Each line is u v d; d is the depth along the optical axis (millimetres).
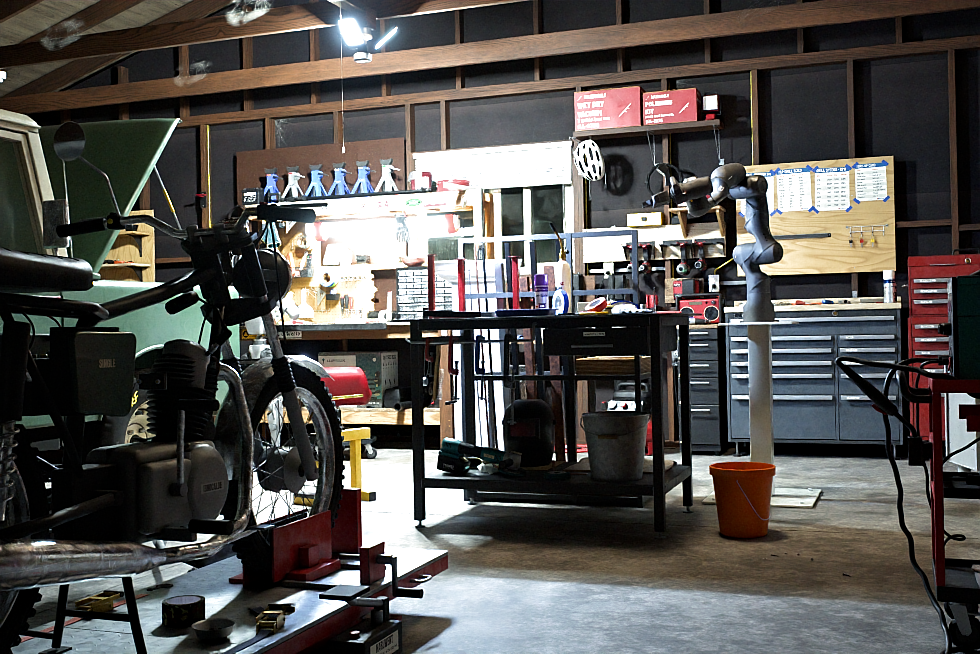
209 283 2706
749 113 7431
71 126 2681
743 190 5206
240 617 2657
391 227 7990
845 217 7121
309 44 8617
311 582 2947
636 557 4027
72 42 6947
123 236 9102
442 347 7252
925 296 6553
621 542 4308
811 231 7196
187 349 2621
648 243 7566
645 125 7405
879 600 3343
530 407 4980
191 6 8697
